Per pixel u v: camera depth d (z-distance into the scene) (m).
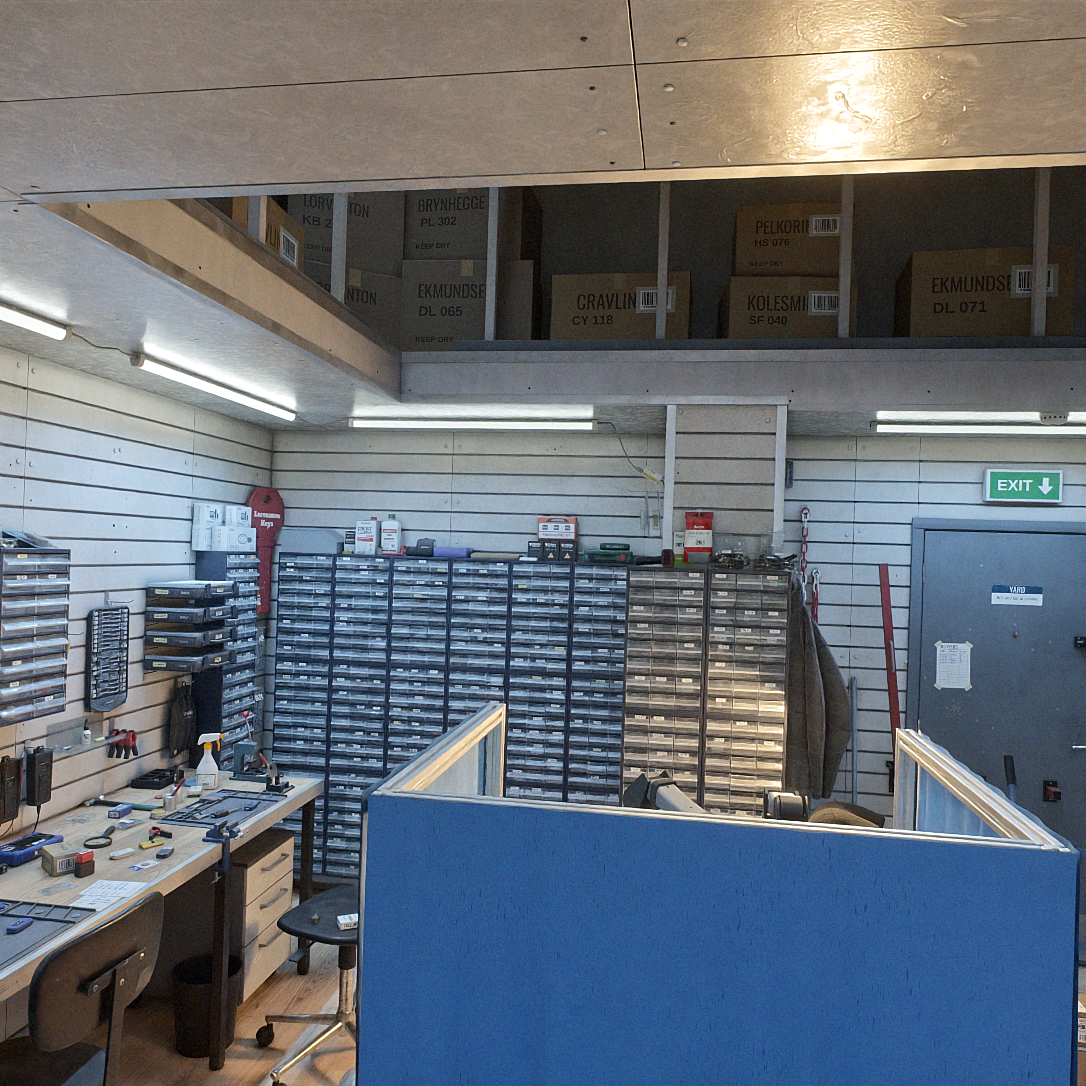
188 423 3.846
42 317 2.399
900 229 4.143
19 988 2.014
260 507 4.424
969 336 3.467
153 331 2.518
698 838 1.397
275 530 4.536
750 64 1.059
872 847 1.346
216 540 3.938
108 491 3.327
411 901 1.470
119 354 2.849
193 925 3.292
